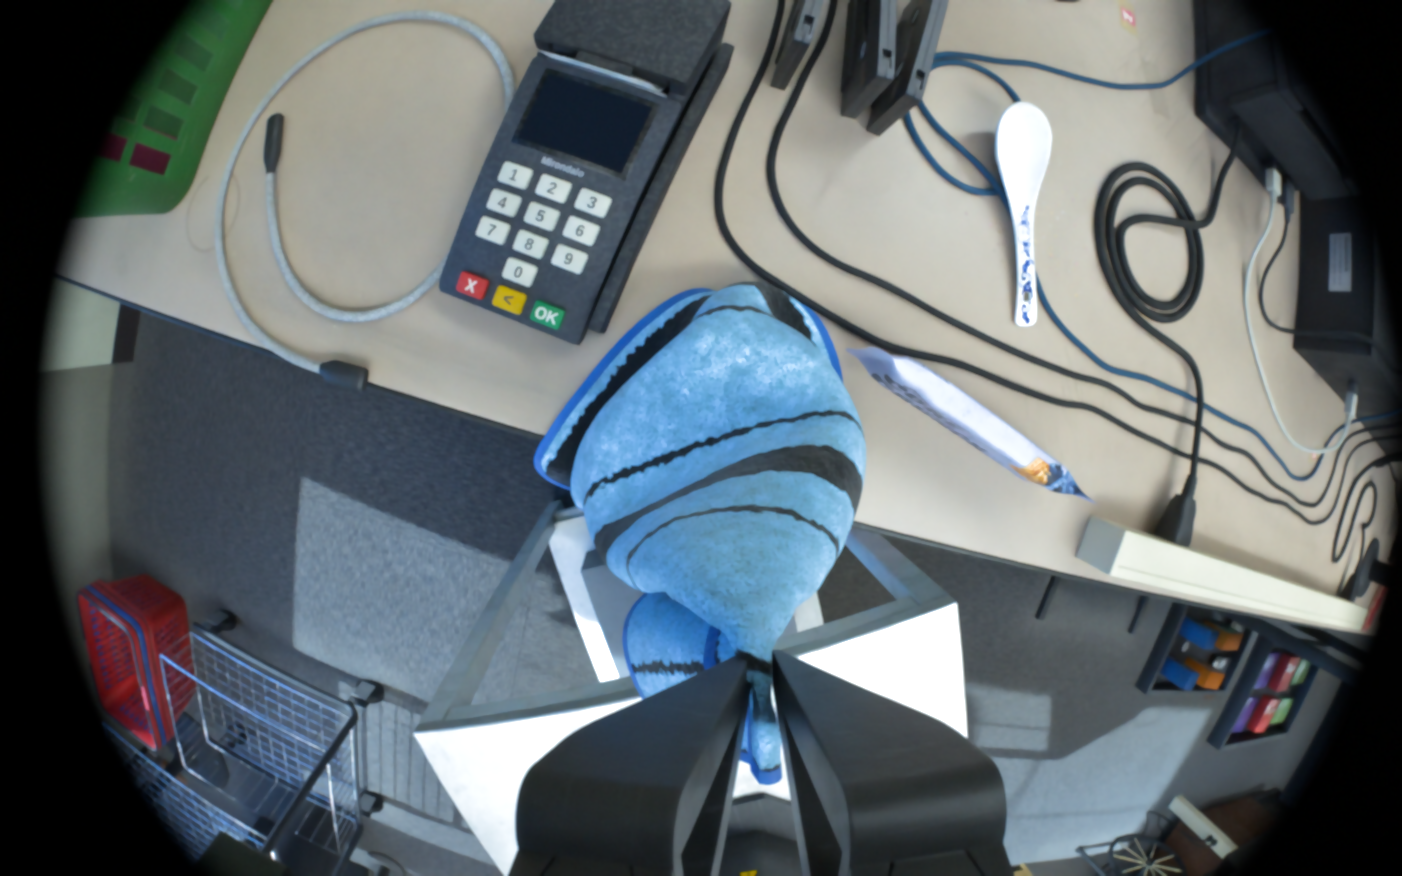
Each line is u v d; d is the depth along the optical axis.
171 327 1.084
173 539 1.155
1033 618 1.420
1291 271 0.369
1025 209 0.324
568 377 0.322
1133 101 0.332
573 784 0.064
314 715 1.263
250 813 1.287
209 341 1.108
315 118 0.282
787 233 0.323
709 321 0.268
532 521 1.255
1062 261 0.342
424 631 1.263
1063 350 0.350
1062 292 0.345
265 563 1.198
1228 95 0.292
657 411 0.264
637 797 0.062
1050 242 0.339
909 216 0.329
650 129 0.269
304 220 0.291
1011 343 0.345
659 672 0.202
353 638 1.248
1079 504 0.366
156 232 0.273
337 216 0.294
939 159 0.325
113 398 1.075
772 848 0.451
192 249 0.281
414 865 1.360
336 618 1.237
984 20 0.314
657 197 0.282
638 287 0.320
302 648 1.237
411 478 1.215
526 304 0.291
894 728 0.079
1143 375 0.355
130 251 0.271
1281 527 0.405
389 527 1.223
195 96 0.230
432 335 0.311
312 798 1.156
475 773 0.445
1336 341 0.319
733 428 0.258
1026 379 0.349
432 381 0.315
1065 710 1.490
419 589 1.249
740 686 0.115
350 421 1.183
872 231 0.328
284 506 1.188
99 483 1.053
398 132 0.291
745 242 0.322
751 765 0.130
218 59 0.234
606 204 0.277
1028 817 1.553
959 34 0.315
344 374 0.297
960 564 1.370
